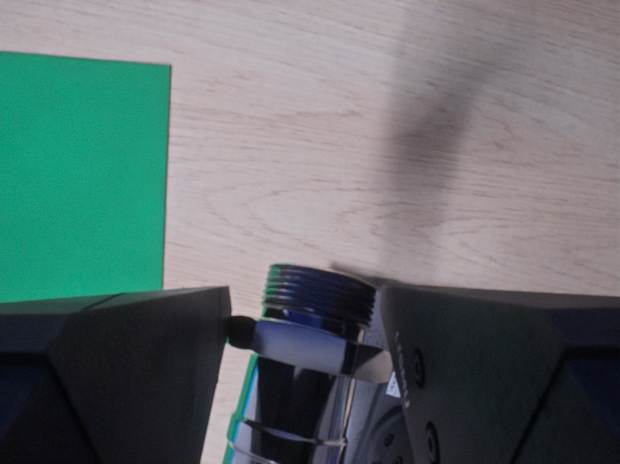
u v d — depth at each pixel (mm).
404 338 102
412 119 278
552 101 281
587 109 282
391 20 270
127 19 263
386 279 289
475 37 274
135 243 276
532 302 50
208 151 274
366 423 278
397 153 280
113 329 52
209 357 103
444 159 282
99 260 276
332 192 281
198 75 269
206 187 277
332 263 286
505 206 287
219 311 114
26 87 262
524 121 281
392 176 281
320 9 268
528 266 293
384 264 288
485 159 283
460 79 276
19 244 273
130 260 277
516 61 277
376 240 286
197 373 91
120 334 54
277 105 273
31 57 261
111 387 51
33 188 269
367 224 284
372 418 271
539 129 282
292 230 282
